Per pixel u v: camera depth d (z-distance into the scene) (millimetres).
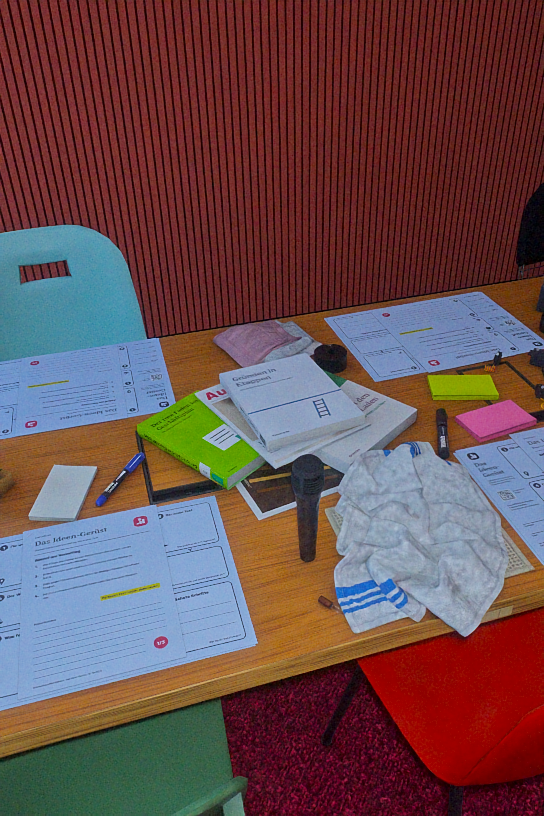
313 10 2206
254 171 2443
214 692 864
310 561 1004
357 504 1090
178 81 2216
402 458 1132
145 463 1309
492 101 2550
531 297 1692
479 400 1333
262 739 1541
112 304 1955
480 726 1089
